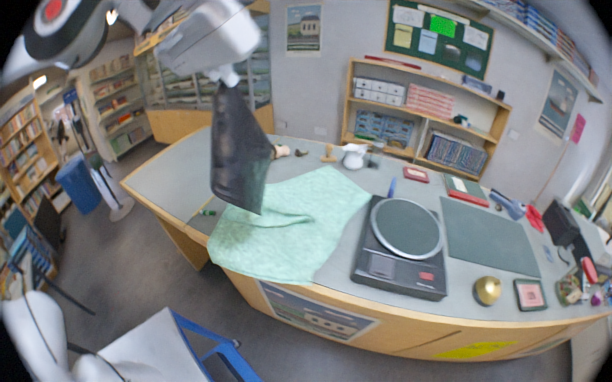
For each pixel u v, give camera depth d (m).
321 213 0.512
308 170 0.693
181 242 1.047
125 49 1.920
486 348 0.434
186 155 0.771
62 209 1.347
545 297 0.243
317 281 0.382
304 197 0.575
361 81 1.497
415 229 0.429
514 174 1.479
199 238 0.446
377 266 0.368
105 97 1.958
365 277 0.354
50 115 1.930
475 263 0.396
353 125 1.999
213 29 0.119
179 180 0.625
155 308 0.955
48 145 0.981
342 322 0.556
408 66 1.305
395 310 0.329
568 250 0.347
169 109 2.267
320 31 1.474
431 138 1.559
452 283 0.362
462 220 0.517
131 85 2.268
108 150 2.434
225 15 0.114
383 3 1.109
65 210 1.412
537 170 1.275
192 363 0.305
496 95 1.112
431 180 0.687
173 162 0.725
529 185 1.423
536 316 0.225
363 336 0.618
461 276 0.373
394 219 0.454
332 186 0.620
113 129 2.261
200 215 0.503
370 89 1.514
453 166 1.618
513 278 0.337
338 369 0.828
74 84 1.567
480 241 0.448
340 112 1.970
